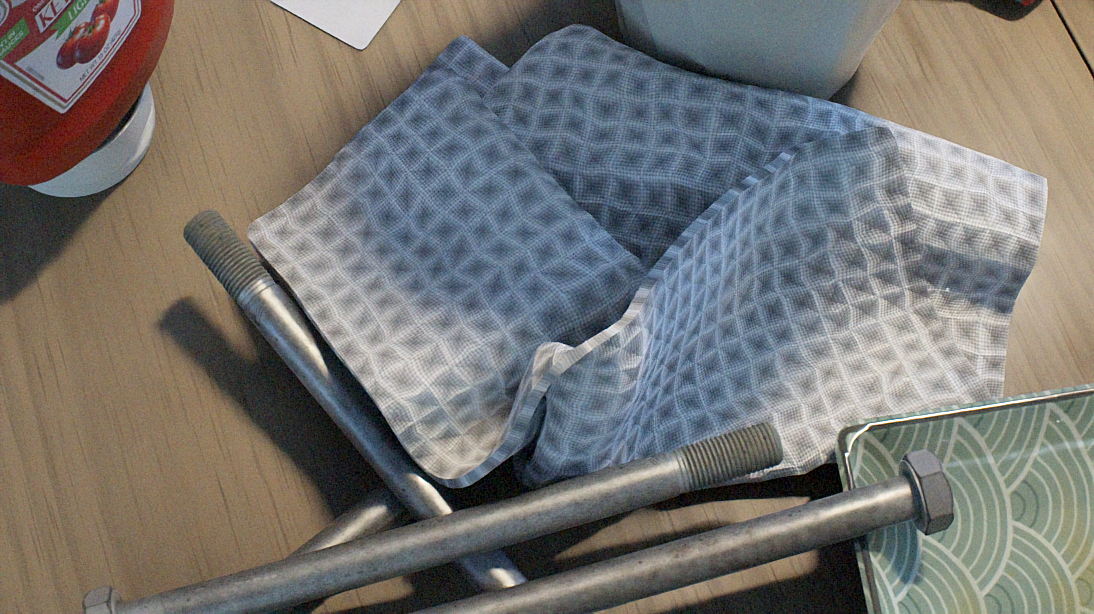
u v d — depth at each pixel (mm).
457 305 491
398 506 495
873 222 514
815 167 515
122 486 512
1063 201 552
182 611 466
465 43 560
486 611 465
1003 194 520
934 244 519
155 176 556
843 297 521
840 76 542
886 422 495
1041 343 531
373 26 579
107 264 543
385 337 489
